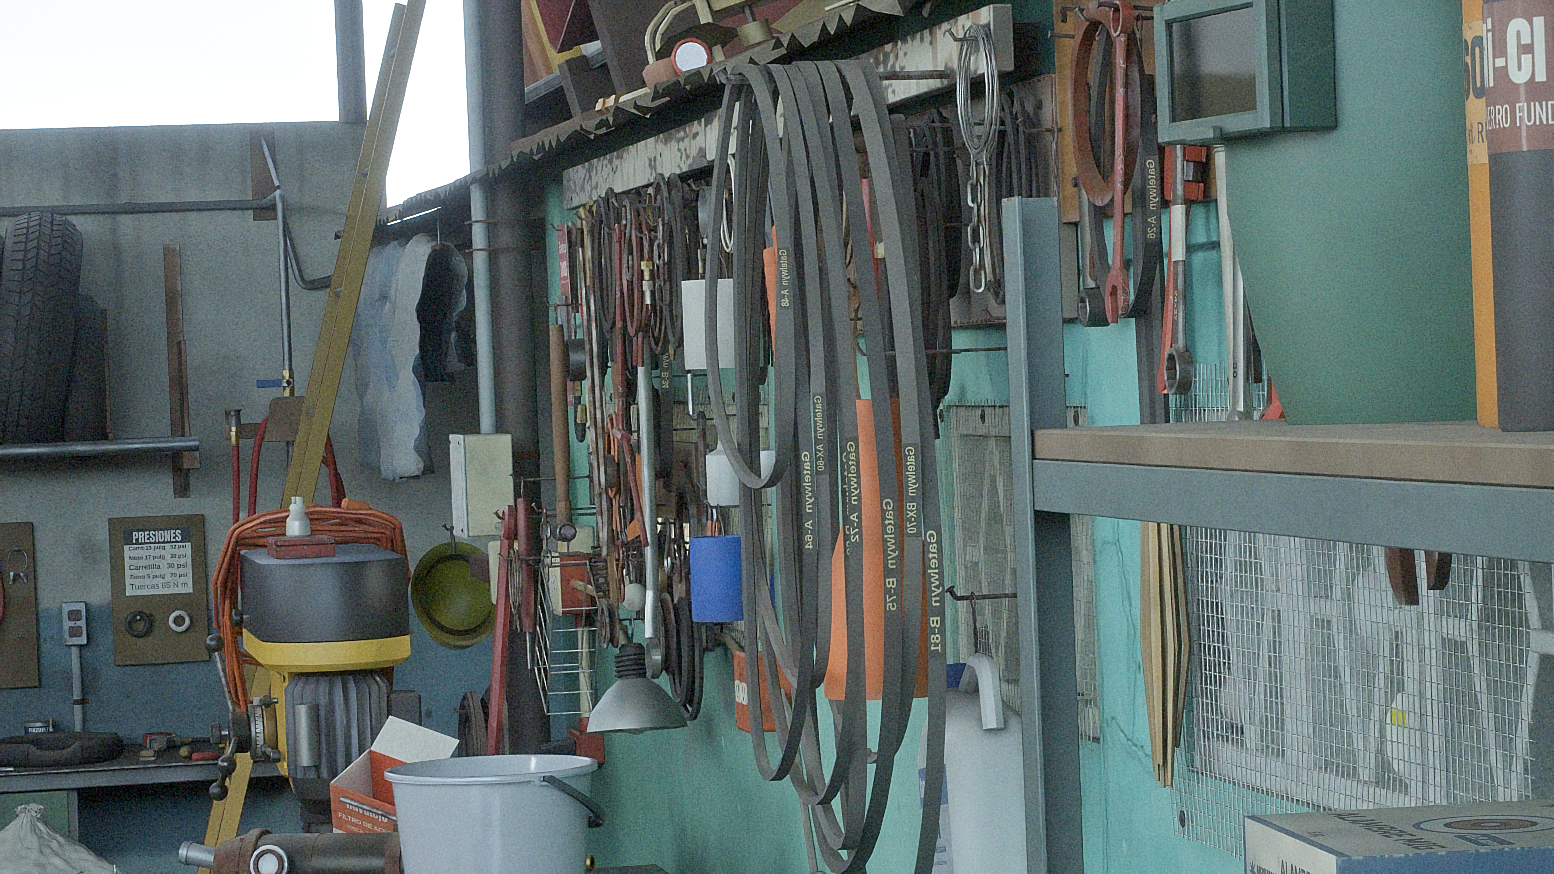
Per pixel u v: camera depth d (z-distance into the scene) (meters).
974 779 3.804
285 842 5.685
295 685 6.492
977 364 4.097
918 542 3.596
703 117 5.538
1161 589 3.357
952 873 3.812
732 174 4.630
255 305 9.605
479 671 9.723
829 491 3.644
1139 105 3.279
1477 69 1.926
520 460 7.001
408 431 8.500
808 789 3.843
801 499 3.984
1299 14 2.108
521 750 7.012
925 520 3.599
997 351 4.016
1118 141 3.269
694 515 5.478
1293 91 2.107
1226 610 3.354
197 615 9.560
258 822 9.616
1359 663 3.066
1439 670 2.863
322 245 9.637
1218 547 3.305
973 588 4.129
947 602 4.267
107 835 9.542
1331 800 3.090
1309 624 3.098
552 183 6.969
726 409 5.497
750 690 3.924
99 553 9.533
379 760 5.803
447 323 8.674
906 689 3.649
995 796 3.804
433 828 5.039
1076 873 2.387
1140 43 3.369
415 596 8.408
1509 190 1.820
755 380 4.010
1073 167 3.649
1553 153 1.806
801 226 3.657
